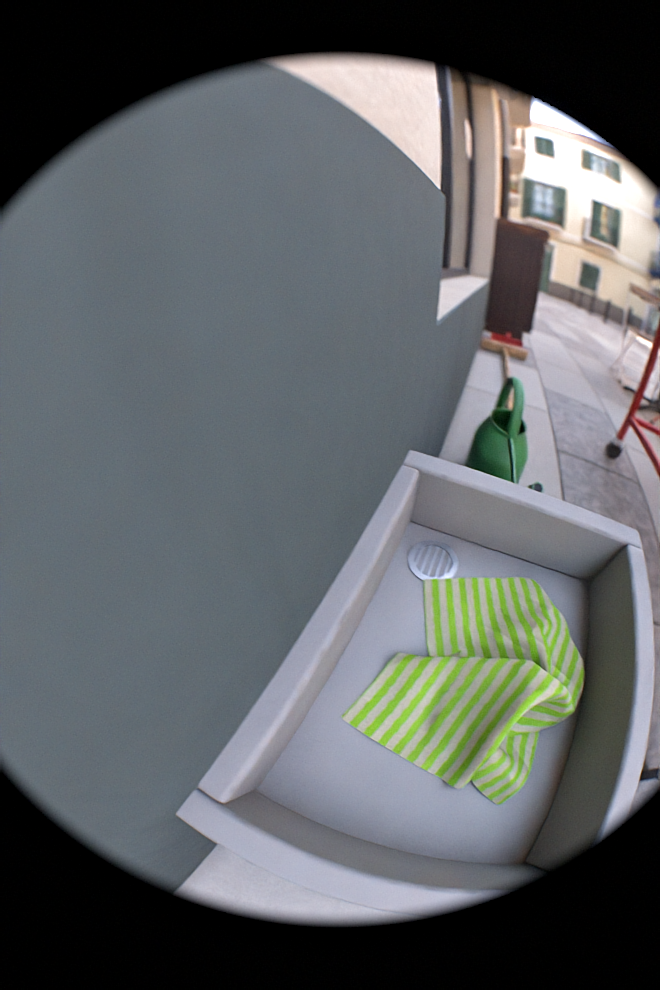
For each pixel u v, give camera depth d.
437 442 0.710
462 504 0.367
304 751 0.221
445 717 0.230
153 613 0.080
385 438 0.262
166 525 0.078
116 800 0.058
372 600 0.348
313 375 0.125
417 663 0.271
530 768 0.174
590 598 0.309
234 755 0.148
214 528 0.099
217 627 0.116
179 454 0.076
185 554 0.089
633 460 0.874
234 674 0.140
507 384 0.656
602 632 0.246
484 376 1.334
